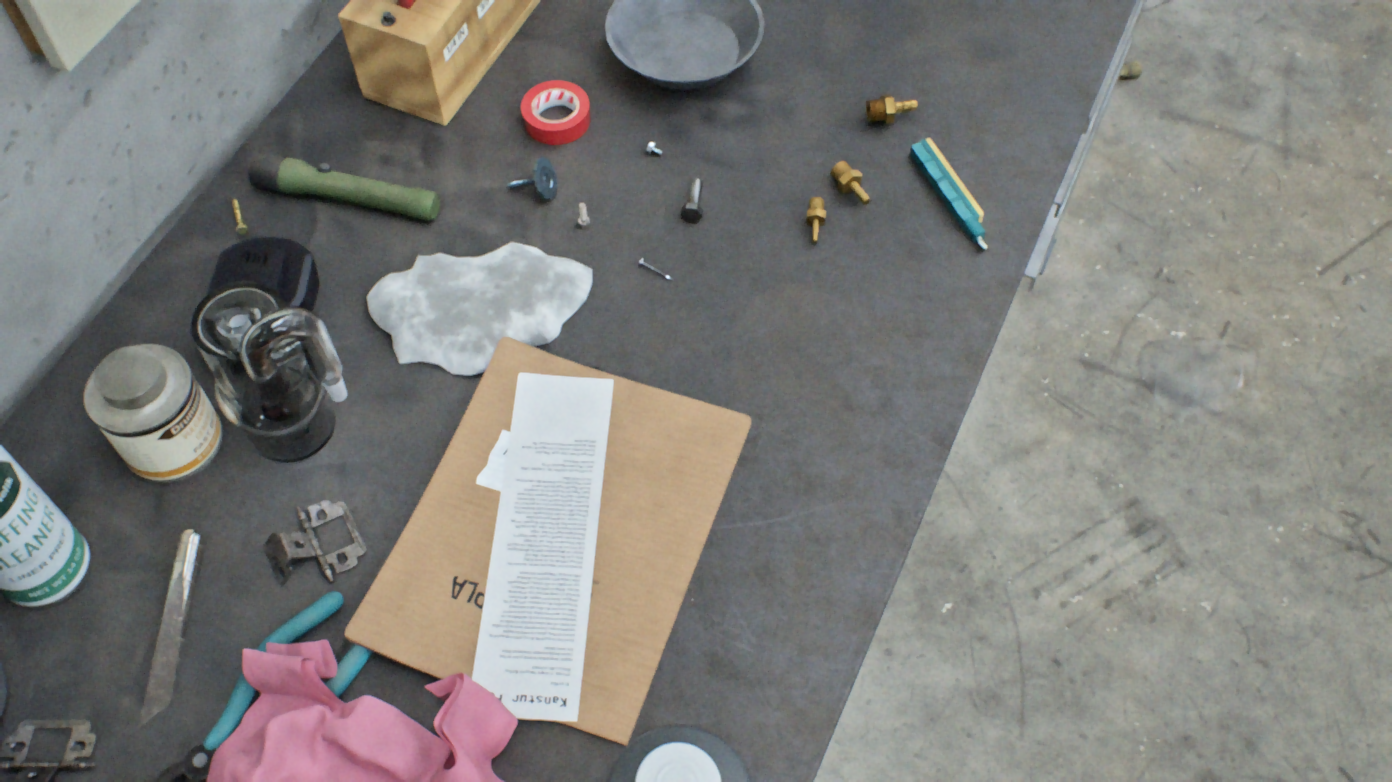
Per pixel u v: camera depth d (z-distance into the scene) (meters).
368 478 1.028
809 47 1.272
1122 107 2.396
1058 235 2.242
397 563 0.977
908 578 1.911
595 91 1.245
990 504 1.973
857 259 1.135
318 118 1.231
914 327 1.097
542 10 1.304
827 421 1.050
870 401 1.059
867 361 1.079
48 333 1.120
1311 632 1.859
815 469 1.027
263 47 1.249
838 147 1.204
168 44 1.129
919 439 1.040
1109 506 1.968
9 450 1.045
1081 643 1.855
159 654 0.944
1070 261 2.212
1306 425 2.038
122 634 0.962
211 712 0.930
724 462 1.024
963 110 1.226
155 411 0.967
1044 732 1.789
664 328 1.099
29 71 1.000
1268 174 2.307
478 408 1.050
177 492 1.023
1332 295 2.168
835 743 1.784
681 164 1.195
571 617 0.958
